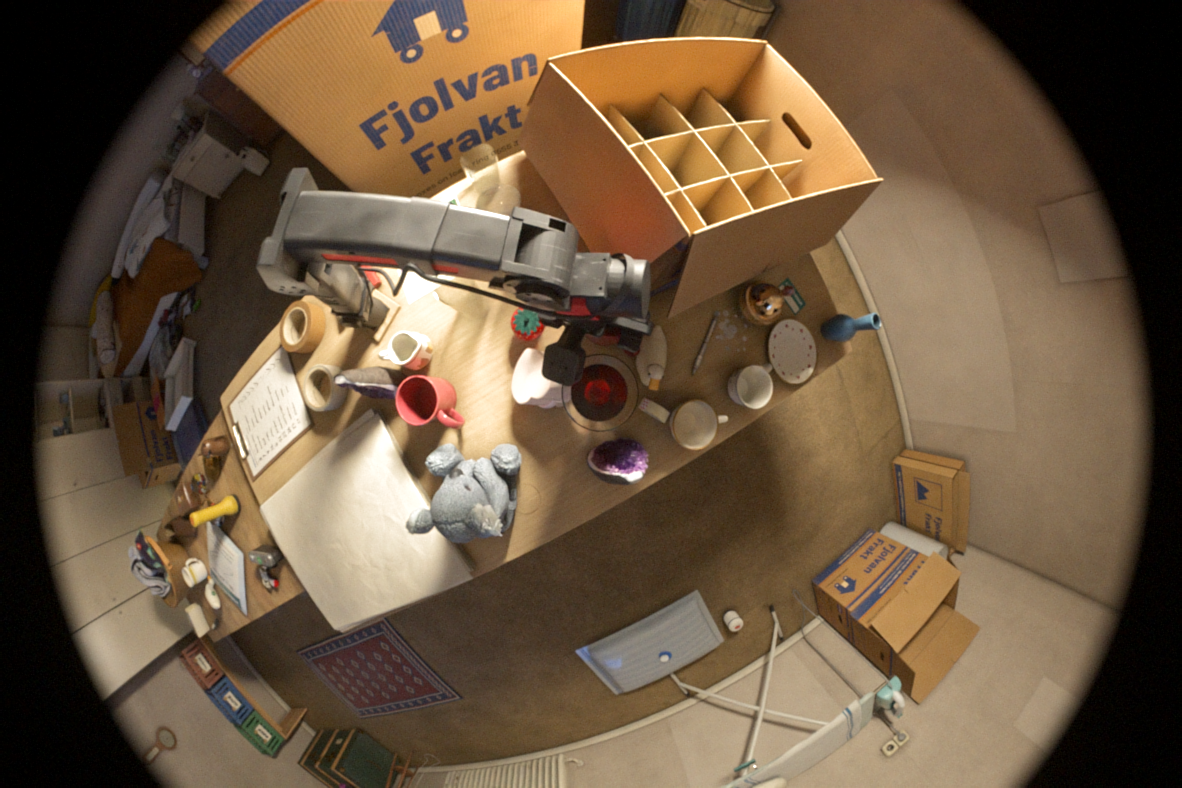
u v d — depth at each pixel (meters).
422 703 1.475
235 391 0.528
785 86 0.325
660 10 0.749
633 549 1.452
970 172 0.422
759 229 0.342
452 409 0.566
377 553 0.576
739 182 0.466
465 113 0.473
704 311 0.606
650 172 0.458
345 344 0.554
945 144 0.446
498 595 1.428
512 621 1.450
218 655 1.020
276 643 1.363
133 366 0.799
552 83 0.286
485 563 0.625
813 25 0.483
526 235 0.243
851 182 0.369
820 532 1.544
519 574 1.424
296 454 0.565
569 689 1.528
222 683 0.856
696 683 1.597
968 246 0.634
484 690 1.493
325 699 1.440
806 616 1.615
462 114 0.471
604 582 1.460
